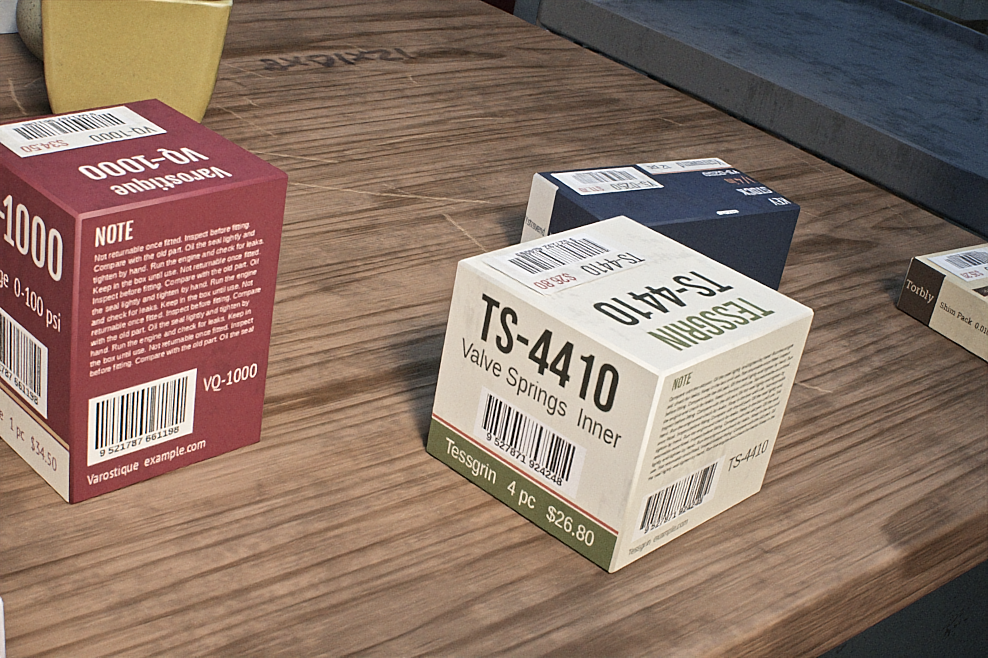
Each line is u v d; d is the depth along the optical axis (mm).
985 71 1380
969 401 602
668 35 1181
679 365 423
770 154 854
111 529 426
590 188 622
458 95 852
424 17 997
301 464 476
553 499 458
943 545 511
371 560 436
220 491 454
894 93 1232
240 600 407
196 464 465
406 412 518
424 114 811
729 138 867
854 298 680
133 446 440
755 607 446
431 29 972
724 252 635
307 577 423
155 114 465
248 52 863
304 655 391
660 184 643
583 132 829
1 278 429
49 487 438
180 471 460
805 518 498
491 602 427
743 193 652
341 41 913
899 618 602
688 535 477
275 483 463
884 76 1280
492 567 443
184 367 441
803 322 472
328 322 569
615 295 458
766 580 461
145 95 653
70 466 425
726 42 1283
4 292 429
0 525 417
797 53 1295
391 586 426
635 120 867
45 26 624
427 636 408
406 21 980
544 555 453
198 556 422
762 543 480
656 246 500
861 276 707
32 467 444
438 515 463
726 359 441
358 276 610
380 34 942
